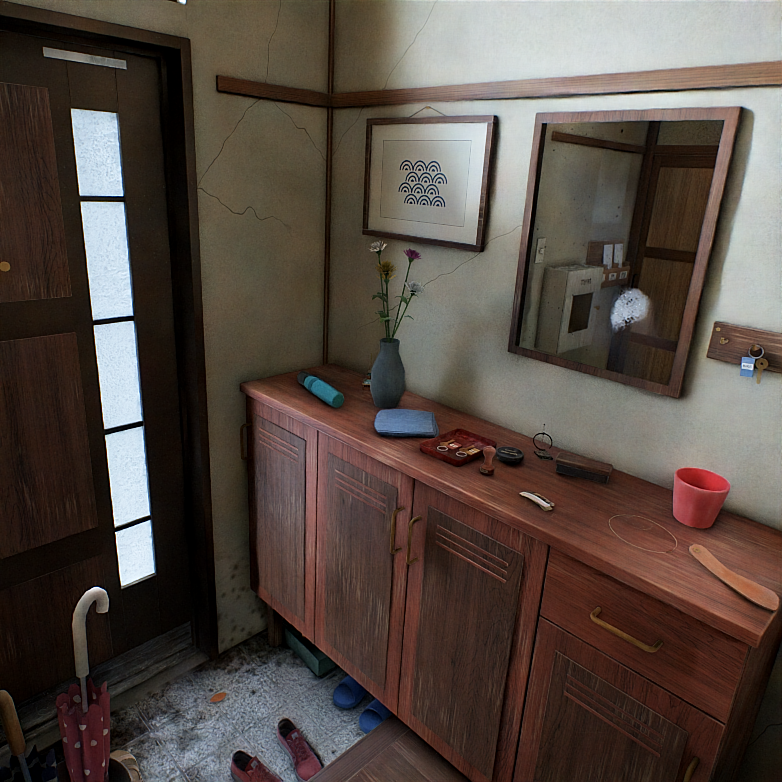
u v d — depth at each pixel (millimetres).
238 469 2134
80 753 1315
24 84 1482
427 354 1911
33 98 1499
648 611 1128
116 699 2082
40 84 1505
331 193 2082
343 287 2132
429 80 1706
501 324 1693
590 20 1366
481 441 1627
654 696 1153
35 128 1518
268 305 2041
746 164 1208
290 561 2000
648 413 1446
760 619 1014
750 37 1163
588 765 1292
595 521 1283
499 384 1737
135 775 1810
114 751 1876
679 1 1235
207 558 2122
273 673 2223
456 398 1862
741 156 1211
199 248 1798
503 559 1349
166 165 1756
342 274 2122
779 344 1215
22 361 1637
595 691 1243
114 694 2090
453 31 1621
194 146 1708
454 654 1523
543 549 1270
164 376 1941
